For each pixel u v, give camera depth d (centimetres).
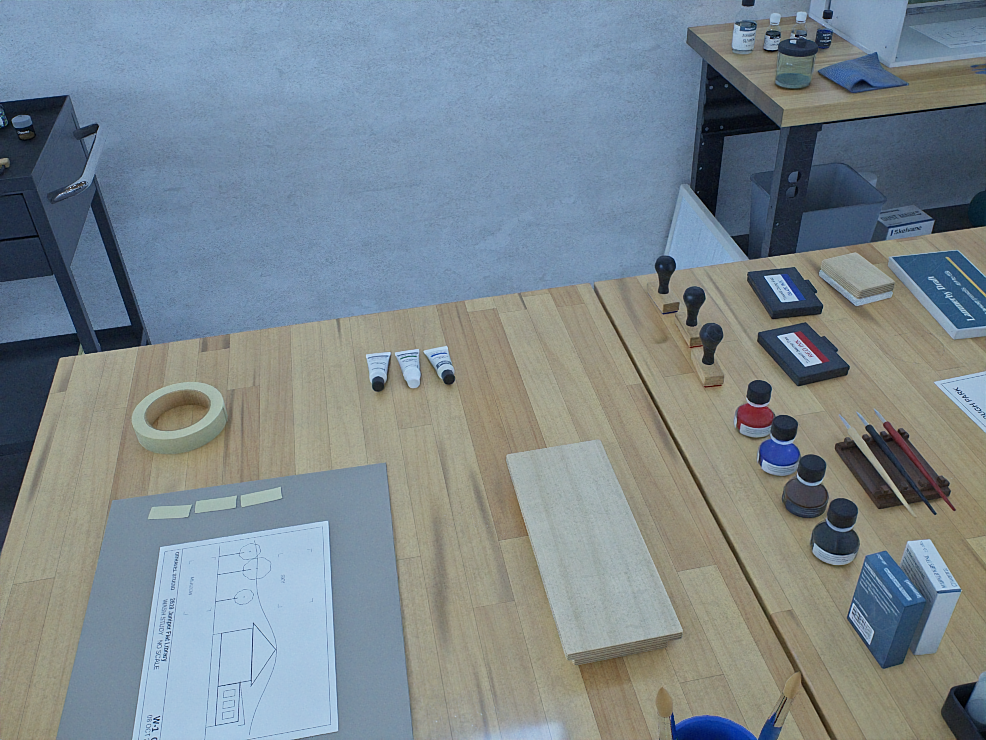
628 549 92.0
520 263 284.9
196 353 127.3
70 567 97.6
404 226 269.7
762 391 106.2
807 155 215.7
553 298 134.6
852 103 205.8
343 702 82.8
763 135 274.7
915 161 290.8
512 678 84.8
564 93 254.8
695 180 270.9
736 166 279.3
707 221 260.4
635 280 137.5
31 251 196.7
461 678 85.0
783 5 252.0
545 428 112.0
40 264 198.8
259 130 244.5
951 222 290.1
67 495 106.2
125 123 236.7
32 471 109.7
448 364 119.7
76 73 227.3
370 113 247.6
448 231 273.4
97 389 121.8
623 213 281.4
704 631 88.0
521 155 263.4
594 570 90.0
